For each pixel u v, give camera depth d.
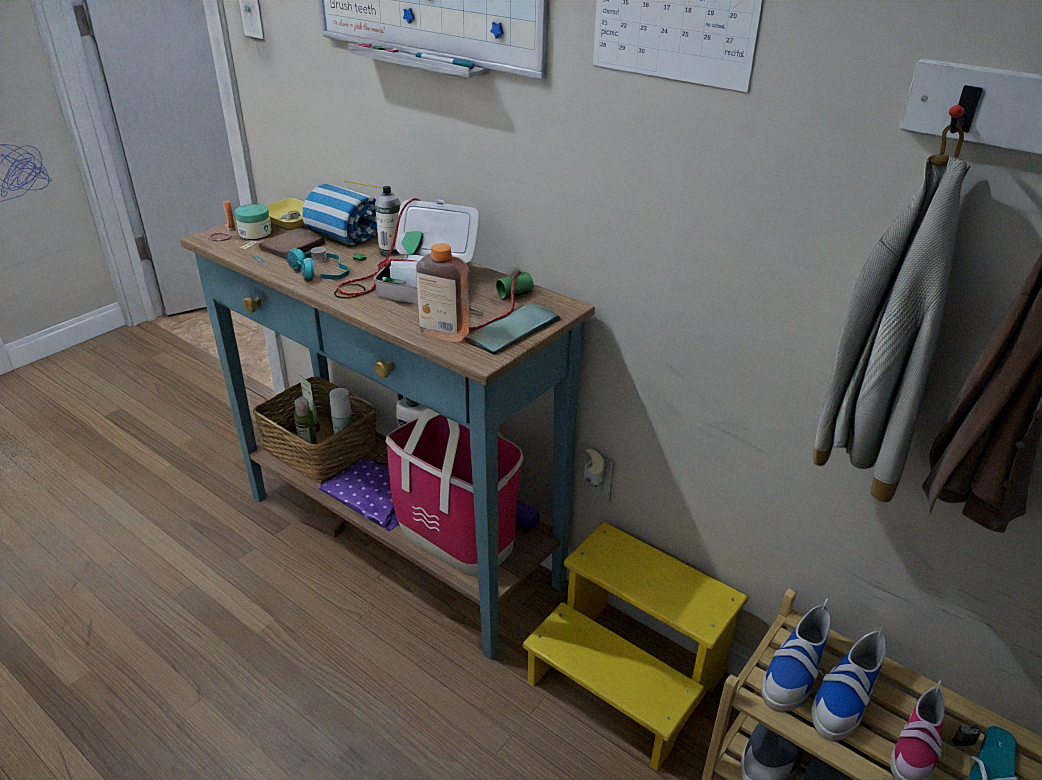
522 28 1.419
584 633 1.726
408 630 1.889
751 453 1.517
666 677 1.636
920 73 1.059
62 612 1.921
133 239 2.924
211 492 2.282
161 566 2.047
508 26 1.435
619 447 1.727
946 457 1.172
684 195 1.373
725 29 1.208
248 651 1.834
